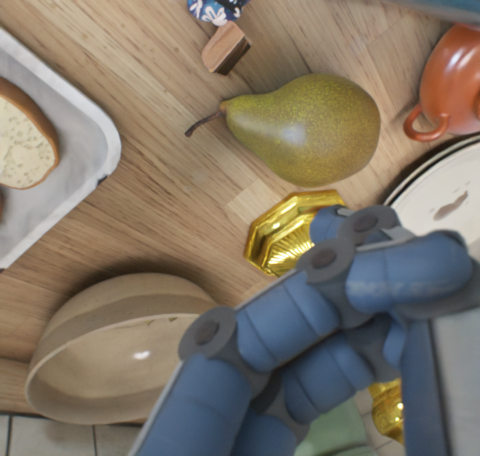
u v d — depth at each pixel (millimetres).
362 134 243
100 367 406
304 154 243
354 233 112
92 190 271
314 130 237
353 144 242
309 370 99
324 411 100
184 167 302
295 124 241
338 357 98
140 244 346
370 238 106
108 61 230
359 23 265
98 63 229
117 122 259
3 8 194
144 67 239
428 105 299
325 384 97
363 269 84
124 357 421
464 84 275
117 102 249
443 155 370
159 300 296
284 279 94
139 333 423
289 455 94
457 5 142
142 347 428
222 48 228
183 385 82
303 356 102
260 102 255
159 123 269
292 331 88
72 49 218
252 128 255
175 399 80
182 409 78
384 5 261
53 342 279
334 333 103
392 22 272
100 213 308
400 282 79
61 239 313
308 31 258
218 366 85
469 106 287
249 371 91
